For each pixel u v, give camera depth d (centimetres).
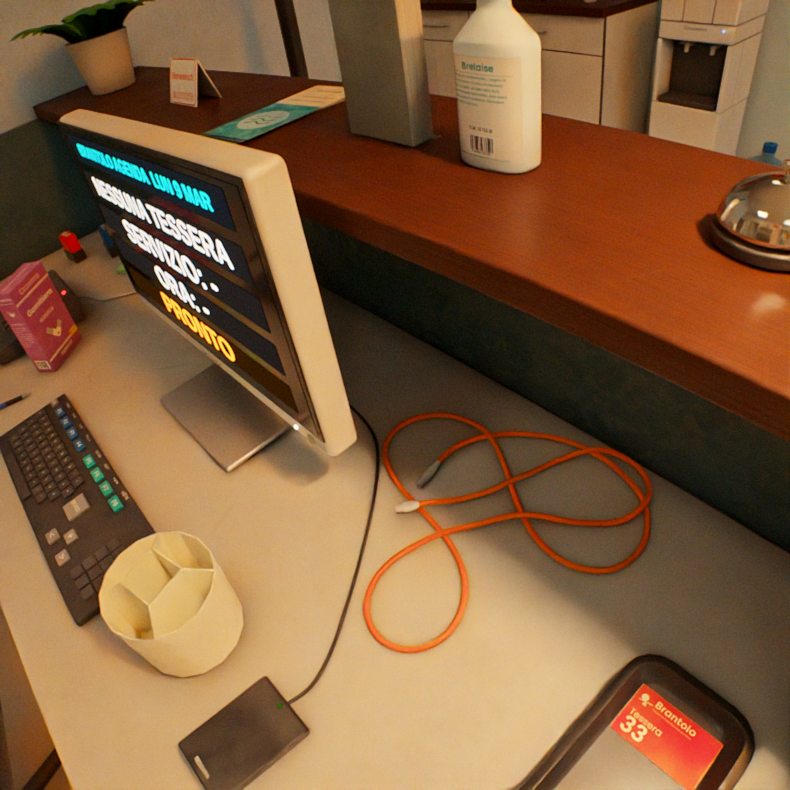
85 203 146.1
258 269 49.6
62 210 143.0
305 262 50.0
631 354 34.1
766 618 51.7
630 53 233.6
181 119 84.5
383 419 81.3
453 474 72.4
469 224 44.3
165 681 58.0
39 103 129.0
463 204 47.0
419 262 46.1
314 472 76.3
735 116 218.0
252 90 90.6
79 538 72.1
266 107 78.6
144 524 71.7
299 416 64.4
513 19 42.1
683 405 58.7
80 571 67.8
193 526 72.8
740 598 53.8
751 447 54.1
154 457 83.1
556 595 58.4
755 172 44.9
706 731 45.4
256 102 83.8
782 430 28.1
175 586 53.8
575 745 46.0
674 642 52.2
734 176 44.8
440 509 68.9
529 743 48.3
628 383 63.6
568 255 39.1
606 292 35.4
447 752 49.0
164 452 83.6
